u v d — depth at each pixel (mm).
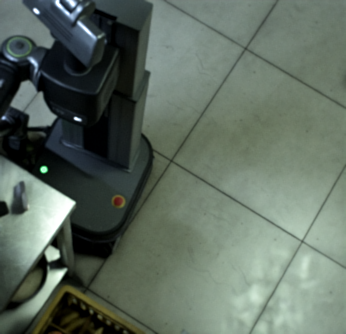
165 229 3002
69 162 2794
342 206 3101
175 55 3250
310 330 2926
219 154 3124
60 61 1924
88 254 2941
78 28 1652
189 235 3003
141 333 2339
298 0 3394
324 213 3084
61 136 2824
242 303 2936
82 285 2903
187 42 3275
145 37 2014
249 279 2968
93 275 2917
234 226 3031
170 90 3196
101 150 2739
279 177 3116
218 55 3269
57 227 2092
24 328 2644
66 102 1983
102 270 2927
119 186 2782
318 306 2959
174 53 3253
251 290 2955
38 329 2314
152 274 2940
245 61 3272
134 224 2996
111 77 1971
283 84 3253
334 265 3018
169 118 3154
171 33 3282
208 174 3091
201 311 2911
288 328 2921
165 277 2940
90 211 2742
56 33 1694
